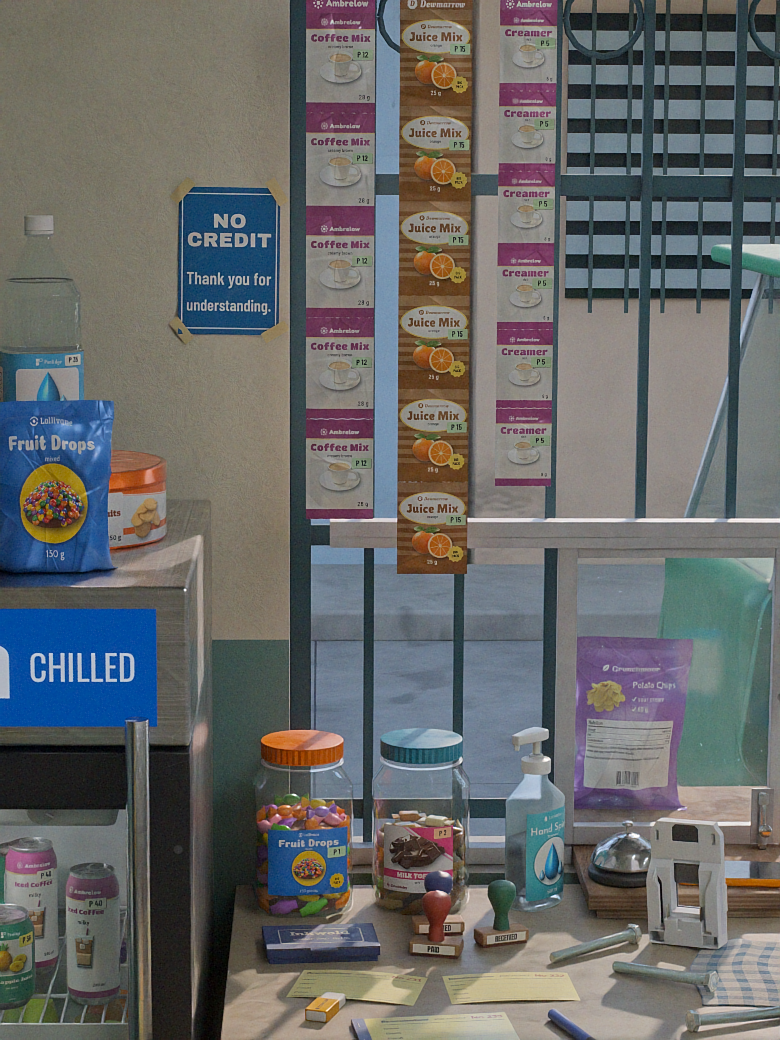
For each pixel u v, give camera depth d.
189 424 2.954
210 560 2.931
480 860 3.073
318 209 2.843
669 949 2.811
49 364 2.800
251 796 3.023
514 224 2.849
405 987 2.685
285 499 2.970
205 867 2.805
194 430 2.955
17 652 2.454
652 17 2.975
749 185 3.019
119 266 2.925
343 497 2.890
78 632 2.452
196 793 2.600
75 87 2.893
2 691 2.459
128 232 2.919
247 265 2.927
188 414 2.952
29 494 2.496
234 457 2.961
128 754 2.408
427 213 2.847
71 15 2.880
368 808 3.110
